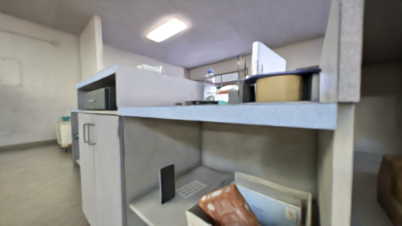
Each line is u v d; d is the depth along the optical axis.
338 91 0.170
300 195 0.503
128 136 0.617
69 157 2.597
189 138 0.928
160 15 3.200
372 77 0.507
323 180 0.314
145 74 0.673
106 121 0.680
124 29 3.757
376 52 0.394
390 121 0.486
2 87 3.084
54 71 3.700
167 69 6.583
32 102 3.420
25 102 3.336
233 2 2.824
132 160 0.633
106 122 0.680
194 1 2.787
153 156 0.718
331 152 0.207
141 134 0.664
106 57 4.627
